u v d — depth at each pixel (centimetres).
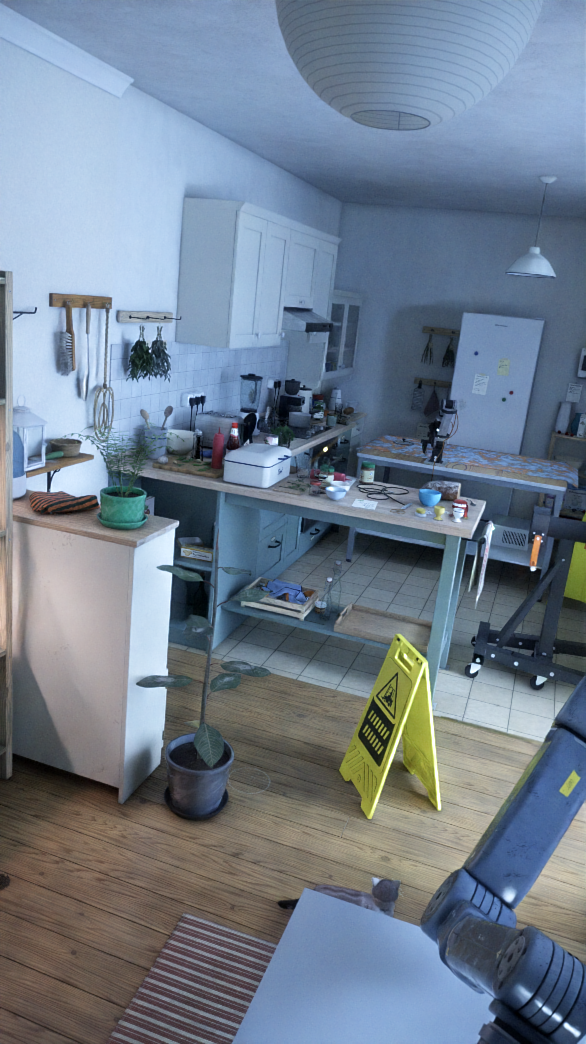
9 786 273.5
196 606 419.5
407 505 352.6
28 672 270.9
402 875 250.6
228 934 219.7
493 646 396.7
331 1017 112.2
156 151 370.4
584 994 72.8
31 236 297.8
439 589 342.8
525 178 463.2
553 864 263.2
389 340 675.8
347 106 115.8
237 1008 197.6
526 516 671.6
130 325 377.3
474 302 645.2
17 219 288.8
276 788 288.1
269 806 277.5
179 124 385.8
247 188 475.5
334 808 280.2
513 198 543.9
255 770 297.6
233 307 408.7
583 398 634.3
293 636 418.6
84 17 257.8
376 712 286.7
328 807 280.4
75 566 253.5
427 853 262.0
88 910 223.7
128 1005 195.0
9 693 268.6
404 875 250.7
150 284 387.9
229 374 500.2
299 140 421.9
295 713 341.4
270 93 329.8
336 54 107.1
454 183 507.6
